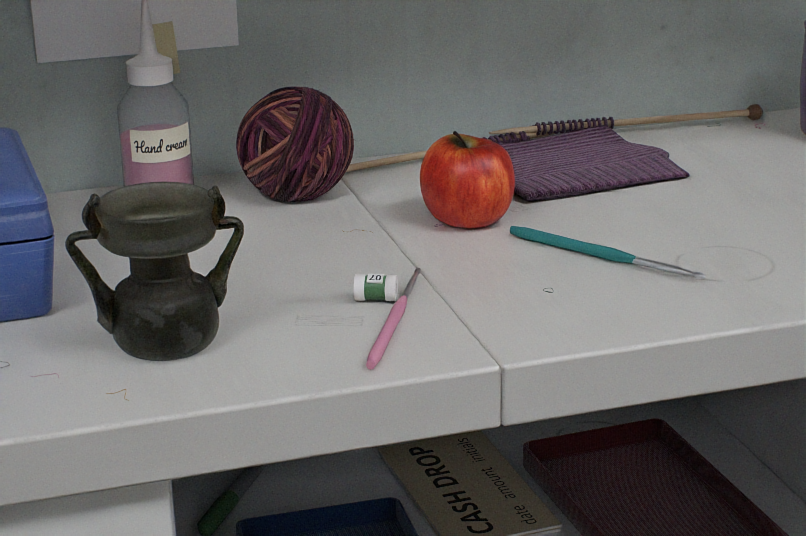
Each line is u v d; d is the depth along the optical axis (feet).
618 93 4.542
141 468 3.039
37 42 4.031
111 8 4.055
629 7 4.462
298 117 3.948
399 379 3.140
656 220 3.896
